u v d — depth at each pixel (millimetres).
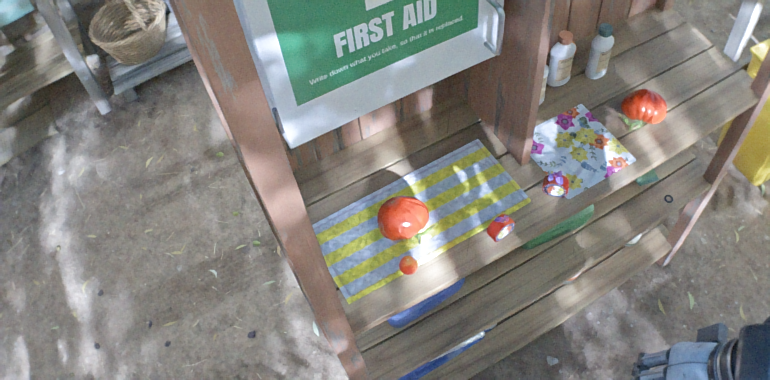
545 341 1844
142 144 2432
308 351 1884
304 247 731
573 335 1847
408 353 1349
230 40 459
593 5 1303
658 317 1851
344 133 1204
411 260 1032
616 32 1381
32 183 2365
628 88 1277
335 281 1063
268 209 641
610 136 1205
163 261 2105
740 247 1961
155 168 2352
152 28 2445
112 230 2197
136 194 2286
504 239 1091
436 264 1073
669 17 1404
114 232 2191
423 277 1060
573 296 1773
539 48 921
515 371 1798
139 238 2168
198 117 2489
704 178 1551
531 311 1758
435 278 1058
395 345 1362
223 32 450
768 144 1925
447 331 1372
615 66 1317
